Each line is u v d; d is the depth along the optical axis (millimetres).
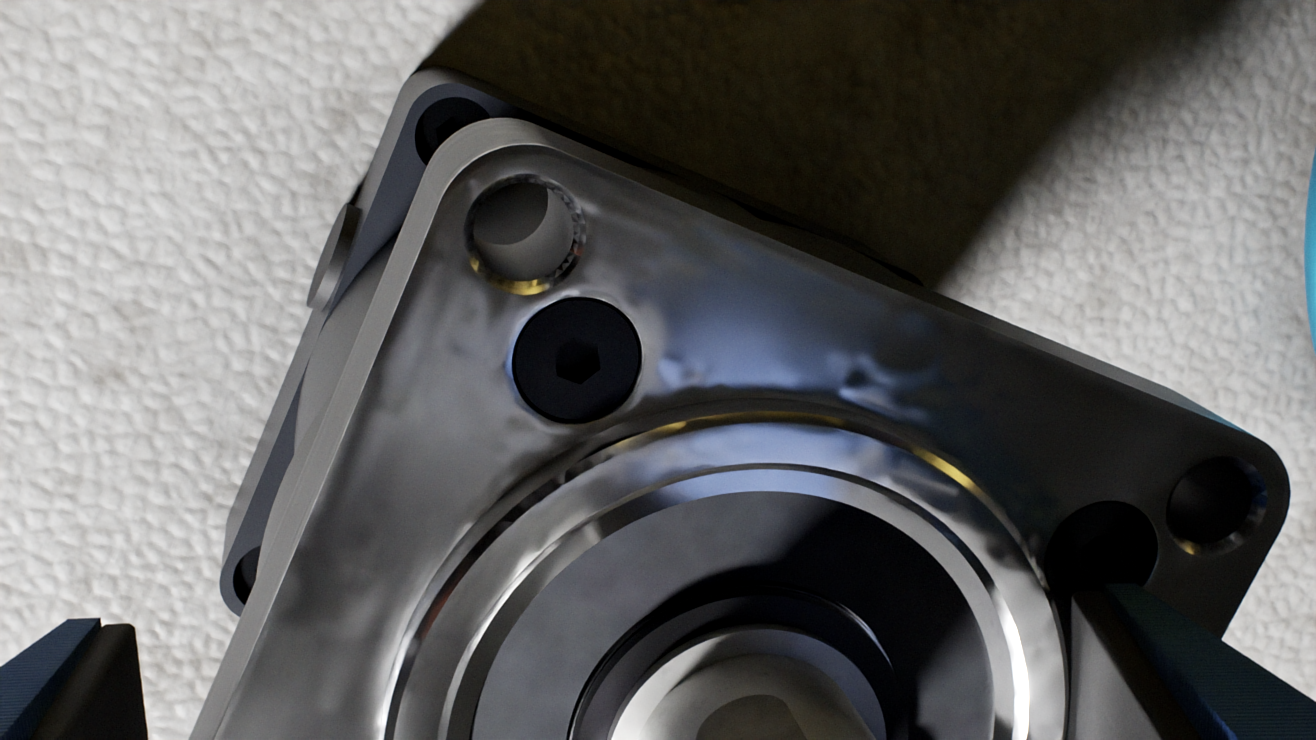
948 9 155
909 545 94
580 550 89
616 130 151
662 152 153
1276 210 169
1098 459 97
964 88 158
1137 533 100
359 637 90
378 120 146
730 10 151
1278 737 79
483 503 90
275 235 147
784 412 89
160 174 144
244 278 148
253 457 152
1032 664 97
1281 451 178
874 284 91
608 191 86
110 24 139
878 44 155
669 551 90
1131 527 99
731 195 145
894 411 93
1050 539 99
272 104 144
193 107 143
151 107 142
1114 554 100
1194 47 162
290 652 90
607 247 87
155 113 142
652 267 88
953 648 96
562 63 149
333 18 143
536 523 87
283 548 92
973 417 95
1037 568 95
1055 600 100
